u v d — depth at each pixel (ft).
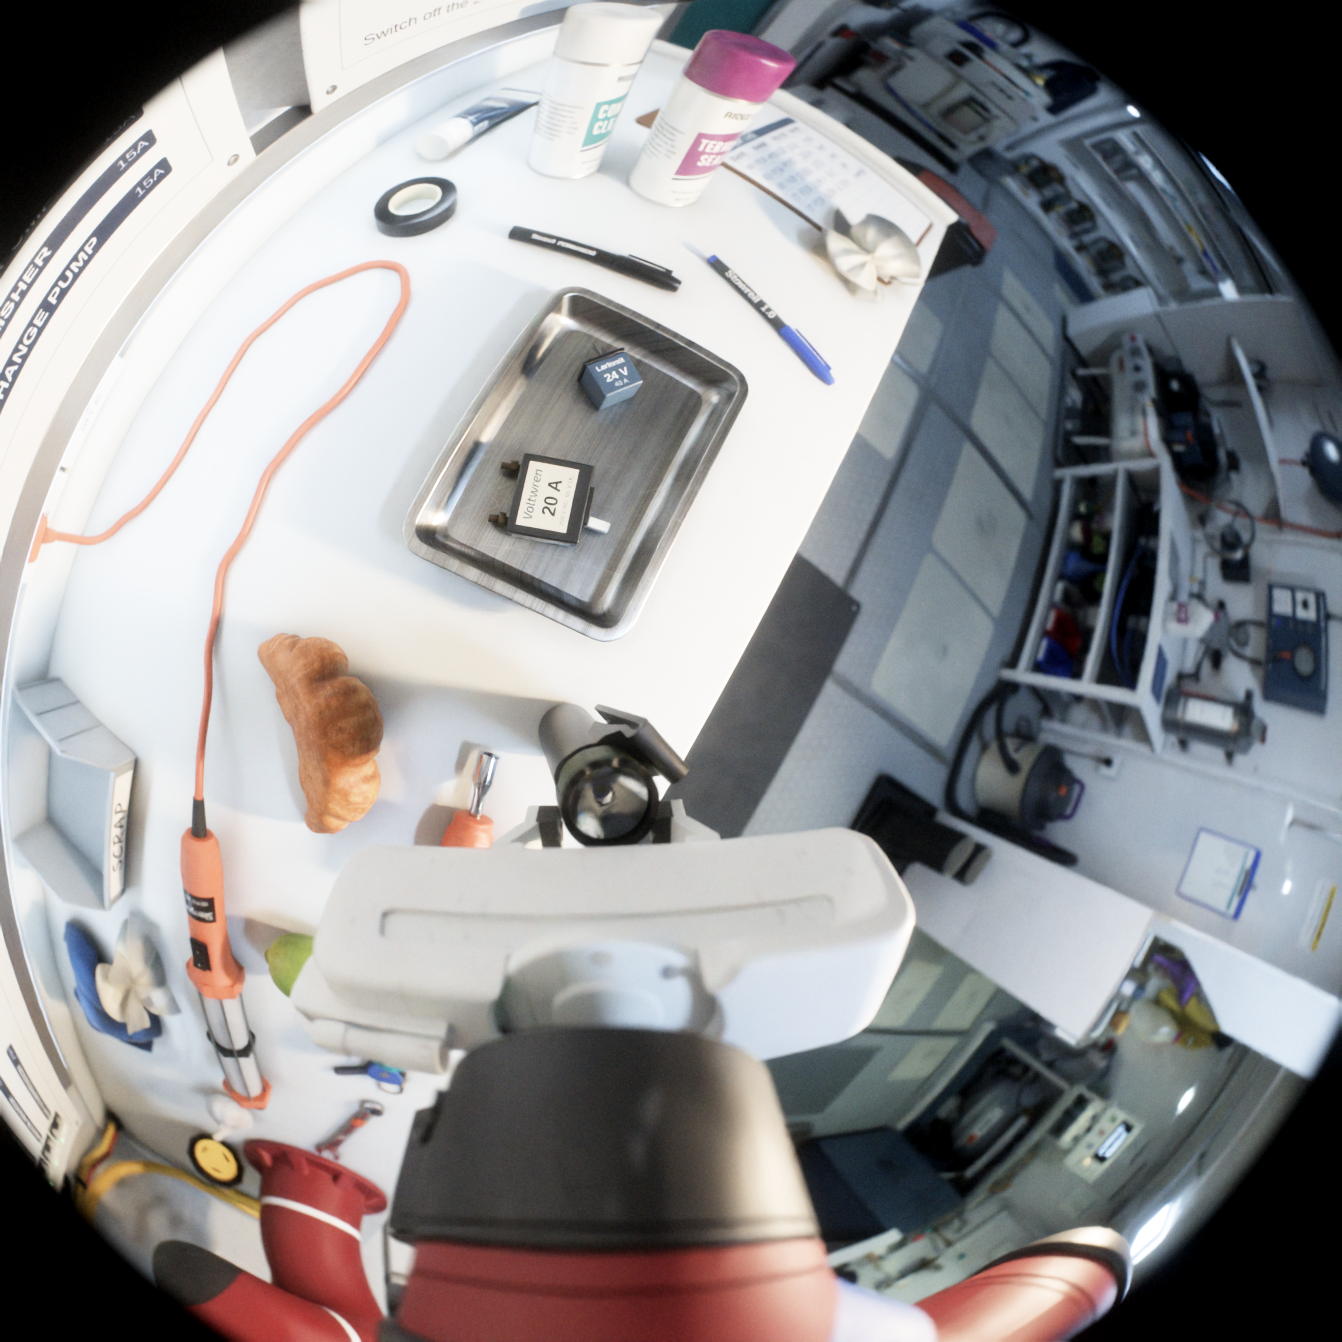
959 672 5.016
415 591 0.990
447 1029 0.385
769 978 0.393
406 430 0.928
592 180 0.899
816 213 1.060
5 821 0.469
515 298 0.932
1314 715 1.400
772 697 4.400
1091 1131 3.268
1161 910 2.900
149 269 0.243
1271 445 1.580
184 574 0.816
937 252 3.148
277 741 0.942
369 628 0.974
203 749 0.827
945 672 4.950
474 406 0.873
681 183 0.856
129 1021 0.592
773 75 0.400
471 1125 0.220
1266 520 2.220
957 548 4.804
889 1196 4.299
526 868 0.563
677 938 0.469
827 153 1.024
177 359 0.681
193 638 0.846
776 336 1.108
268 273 0.714
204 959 0.777
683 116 0.591
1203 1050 2.879
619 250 0.967
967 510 4.795
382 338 0.850
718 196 0.993
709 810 4.393
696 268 1.024
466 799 1.077
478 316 0.919
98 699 0.756
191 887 0.777
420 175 0.762
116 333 0.275
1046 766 4.477
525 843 0.686
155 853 0.851
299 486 0.879
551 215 0.900
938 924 4.301
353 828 1.014
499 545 1.011
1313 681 1.381
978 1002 6.505
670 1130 0.213
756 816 4.539
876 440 4.364
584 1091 0.236
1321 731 1.248
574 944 0.401
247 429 0.809
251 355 0.767
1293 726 1.739
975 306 4.590
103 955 0.769
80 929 0.697
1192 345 2.735
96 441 0.556
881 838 4.612
